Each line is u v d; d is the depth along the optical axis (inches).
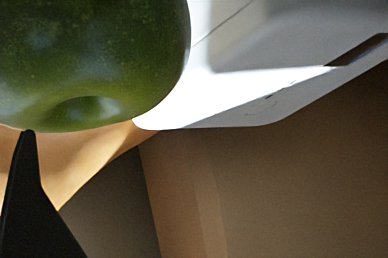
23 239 7.16
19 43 10.98
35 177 8.06
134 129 17.97
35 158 8.40
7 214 7.50
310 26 13.86
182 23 11.98
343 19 13.97
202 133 19.50
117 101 11.91
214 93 15.92
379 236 19.89
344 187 20.02
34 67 11.03
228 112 17.11
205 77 15.13
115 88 11.46
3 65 11.12
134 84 11.54
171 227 21.05
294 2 13.60
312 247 19.40
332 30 14.20
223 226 19.00
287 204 19.54
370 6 14.24
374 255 19.72
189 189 19.61
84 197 23.51
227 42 14.46
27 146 8.59
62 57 10.99
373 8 14.26
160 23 11.51
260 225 19.23
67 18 10.94
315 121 20.26
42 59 10.99
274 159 19.75
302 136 20.07
